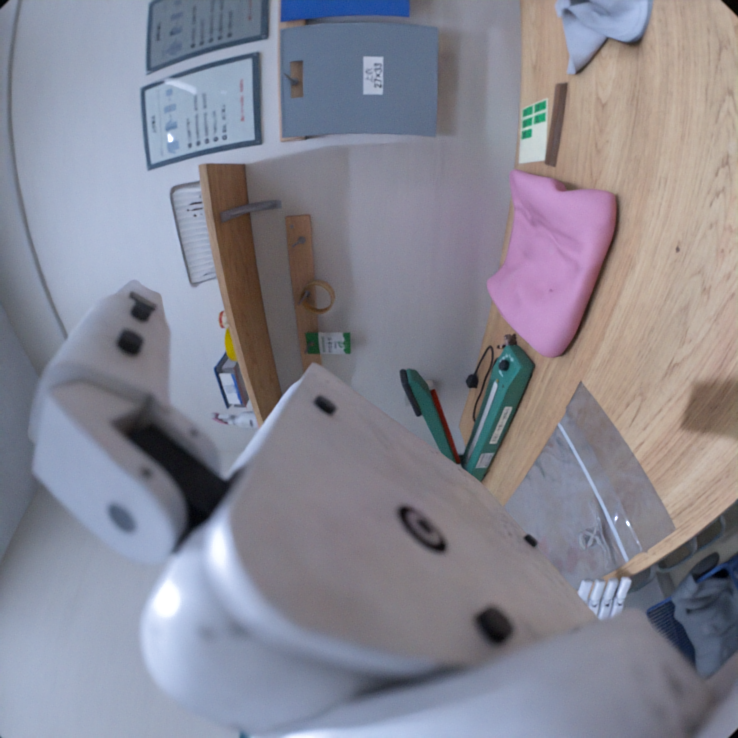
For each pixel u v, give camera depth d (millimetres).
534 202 395
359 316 809
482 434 713
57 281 670
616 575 264
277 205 616
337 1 295
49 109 317
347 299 778
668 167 177
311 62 391
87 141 429
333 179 589
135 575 691
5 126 261
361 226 659
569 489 419
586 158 317
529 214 491
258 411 754
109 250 640
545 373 521
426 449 87
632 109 190
